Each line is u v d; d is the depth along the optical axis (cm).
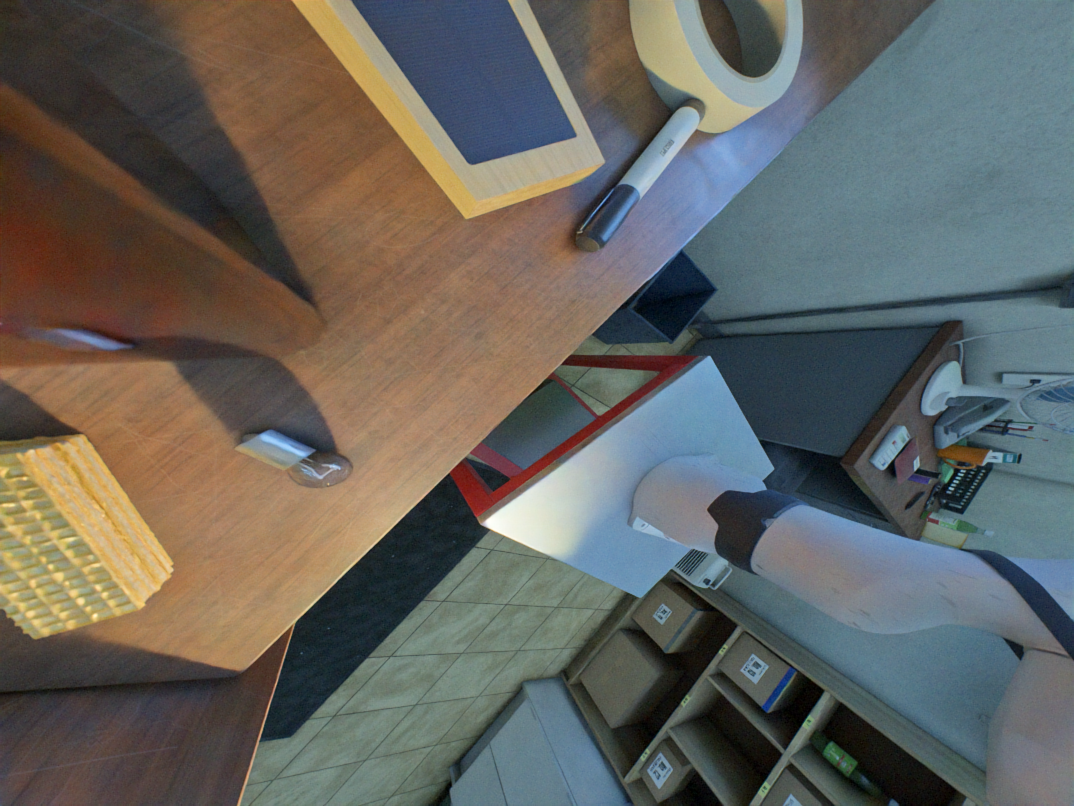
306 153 12.1
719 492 34.3
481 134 12.9
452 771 140.1
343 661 102.6
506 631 135.0
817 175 62.1
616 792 118.6
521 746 129.5
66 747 11.9
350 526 16.7
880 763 107.9
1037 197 51.4
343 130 12.4
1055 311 66.8
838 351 93.5
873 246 70.5
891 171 56.4
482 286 16.5
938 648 117.8
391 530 98.0
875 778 106.5
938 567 21.7
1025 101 42.9
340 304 13.9
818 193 65.1
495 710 146.0
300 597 16.5
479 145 13.0
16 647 12.1
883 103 48.9
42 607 10.4
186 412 12.5
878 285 79.2
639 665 145.1
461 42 11.8
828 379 89.1
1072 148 45.0
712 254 93.4
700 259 97.4
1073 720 15.5
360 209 13.3
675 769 115.6
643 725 150.4
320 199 12.6
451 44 11.7
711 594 154.4
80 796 11.0
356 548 17.2
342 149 12.5
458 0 11.5
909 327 87.4
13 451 9.5
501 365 18.2
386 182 13.4
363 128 12.6
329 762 111.4
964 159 50.9
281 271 12.7
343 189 12.8
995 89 43.1
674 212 20.9
